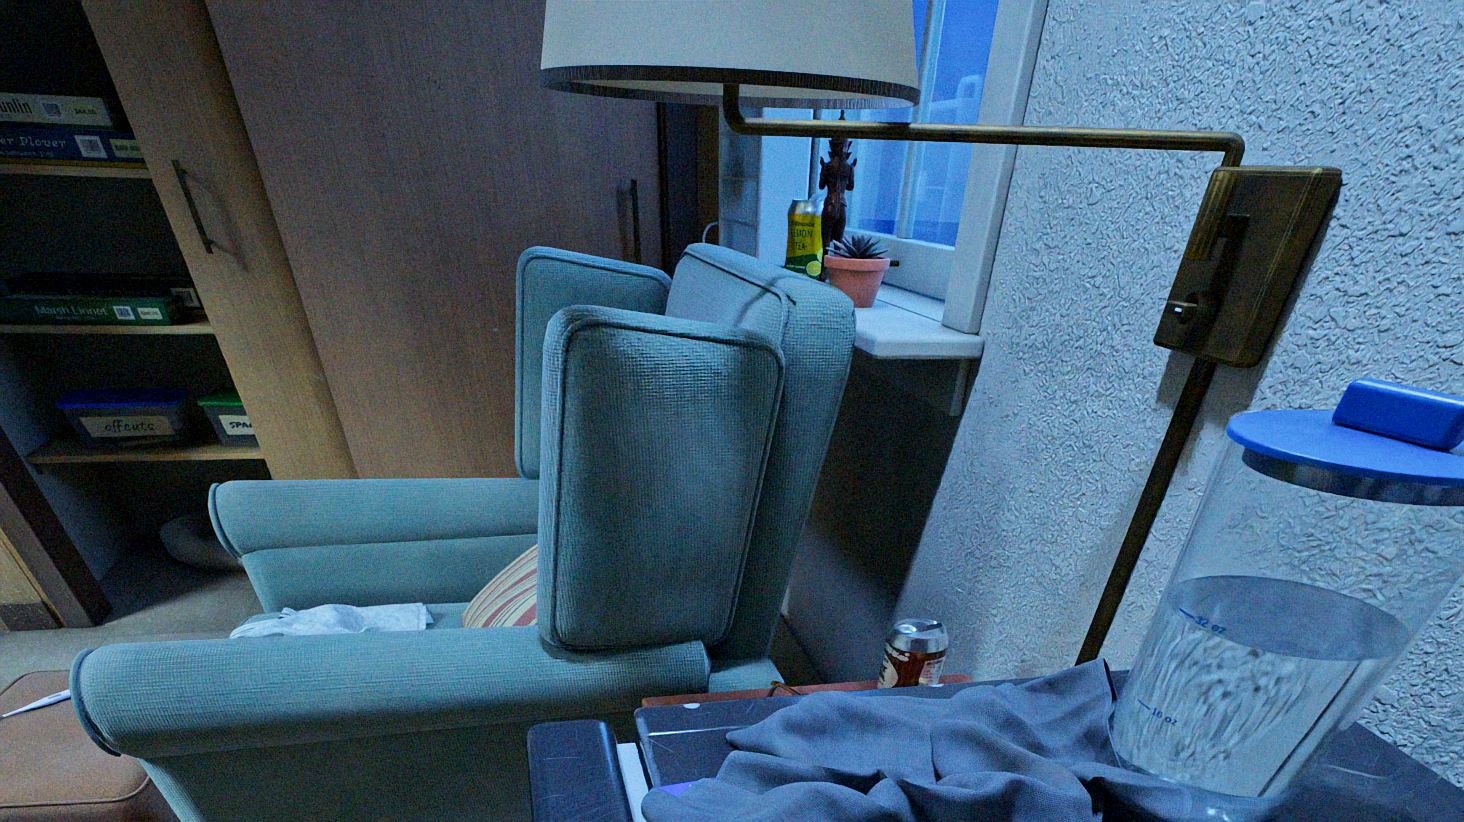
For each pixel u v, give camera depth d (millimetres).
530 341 1309
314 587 1469
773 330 849
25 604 2151
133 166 1853
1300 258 562
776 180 1354
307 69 1567
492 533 1470
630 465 836
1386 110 501
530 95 1656
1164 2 644
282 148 1640
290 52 1547
